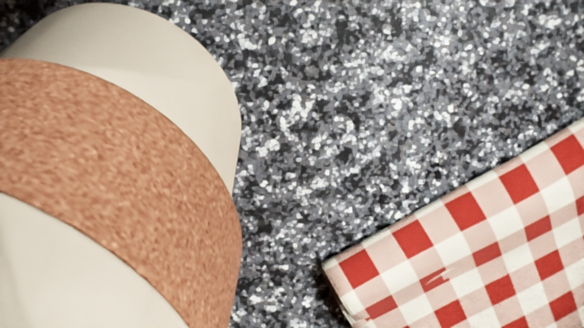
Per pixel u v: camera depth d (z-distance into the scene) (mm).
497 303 390
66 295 102
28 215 106
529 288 390
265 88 339
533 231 370
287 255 368
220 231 141
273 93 340
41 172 114
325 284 377
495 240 364
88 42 153
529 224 365
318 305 380
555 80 358
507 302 390
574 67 357
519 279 386
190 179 137
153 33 165
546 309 396
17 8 311
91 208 115
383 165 360
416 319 382
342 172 358
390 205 367
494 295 387
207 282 132
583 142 357
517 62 352
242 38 330
